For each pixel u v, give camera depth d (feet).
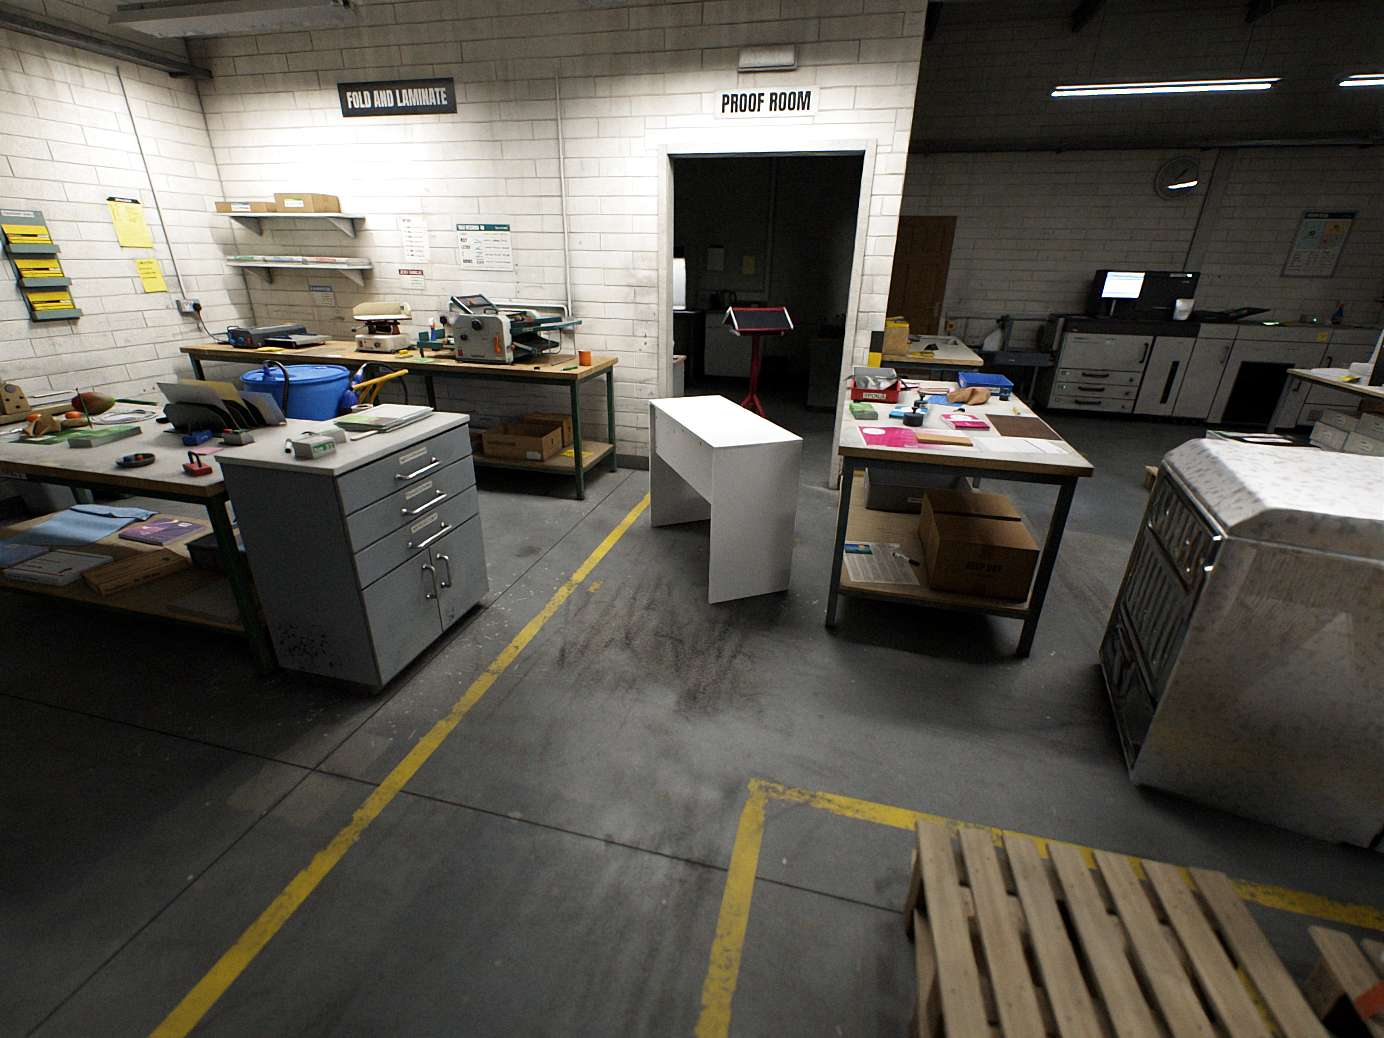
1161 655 6.208
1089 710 7.474
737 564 9.510
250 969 4.630
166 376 14.660
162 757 6.530
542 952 4.780
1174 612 6.092
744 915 5.072
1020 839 4.728
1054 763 6.674
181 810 5.922
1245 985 4.648
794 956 4.785
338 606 7.003
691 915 5.068
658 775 6.423
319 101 13.998
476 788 6.227
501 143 13.379
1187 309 19.960
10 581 8.439
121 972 4.596
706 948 4.829
